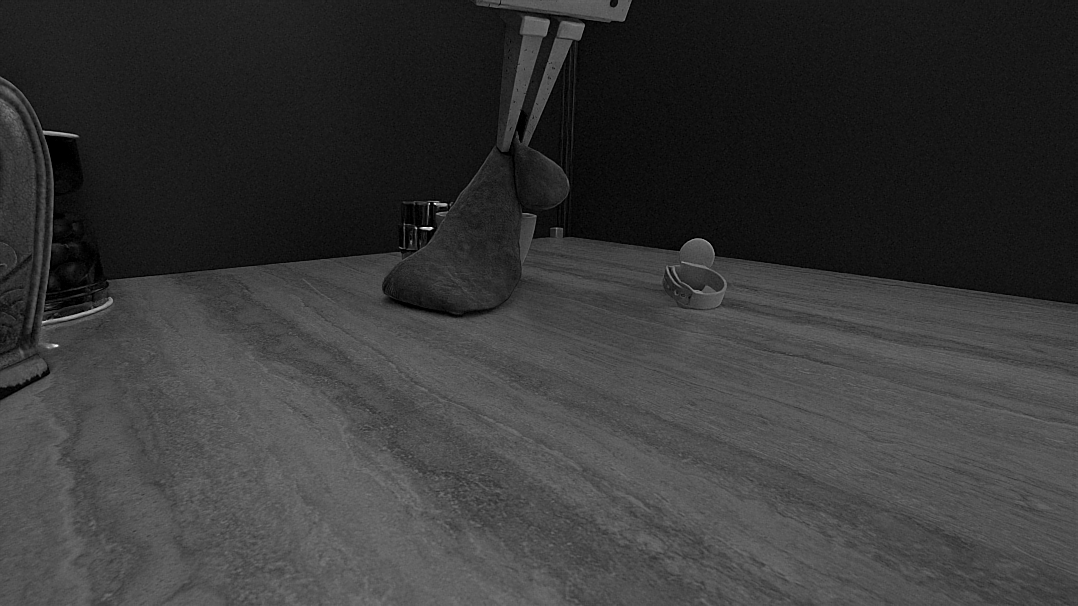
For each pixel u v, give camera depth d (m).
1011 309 0.442
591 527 0.151
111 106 0.446
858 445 0.202
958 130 0.508
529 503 0.161
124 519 0.148
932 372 0.285
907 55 0.527
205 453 0.185
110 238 0.464
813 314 0.407
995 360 0.307
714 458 0.190
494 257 0.402
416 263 0.391
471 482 0.171
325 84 0.574
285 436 0.198
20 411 0.212
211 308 0.380
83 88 0.430
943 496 0.170
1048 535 0.151
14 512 0.150
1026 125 0.472
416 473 0.176
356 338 0.319
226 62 0.501
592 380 0.262
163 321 0.344
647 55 0.745
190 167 0.497
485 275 0.398
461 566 0.134
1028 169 0.476
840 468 0.185
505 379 0.260
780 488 0.172
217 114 0.505
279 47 0.533
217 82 0.499
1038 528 0.154
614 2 0.335
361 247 0.646
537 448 0.194
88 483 0.165
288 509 0.155
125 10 0.440
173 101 0.477
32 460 0.177
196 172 0.502
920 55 0.520
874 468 0.186
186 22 0.472
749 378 0.269
